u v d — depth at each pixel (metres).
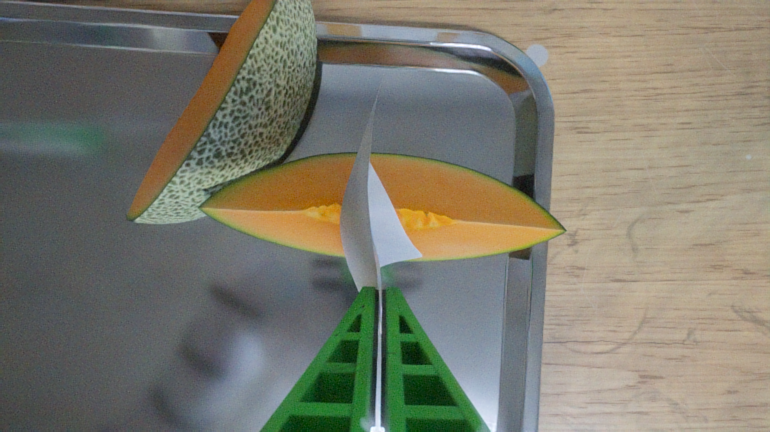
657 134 0.271
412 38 0.254
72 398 0.265
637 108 0.271
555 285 0.270
